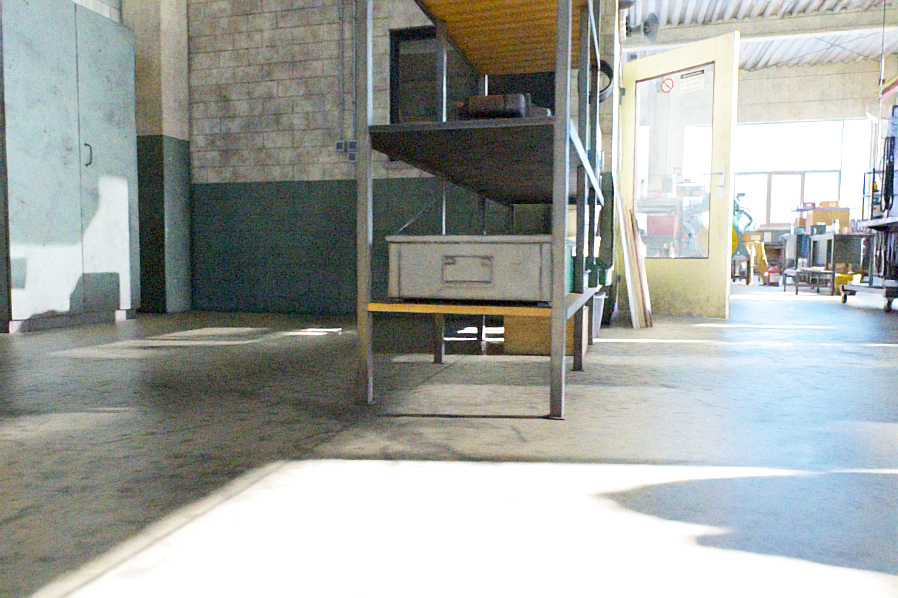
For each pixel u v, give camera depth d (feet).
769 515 3.541
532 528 3.344
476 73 10.503
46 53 11.910
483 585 2.758
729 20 48.013
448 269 6.003
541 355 9.325
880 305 20.407
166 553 3.036
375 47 14.845
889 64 56.216
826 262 29.962
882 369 8.346
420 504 3.658
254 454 4.561
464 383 7.198
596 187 10.164
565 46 5.425
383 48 14.794
